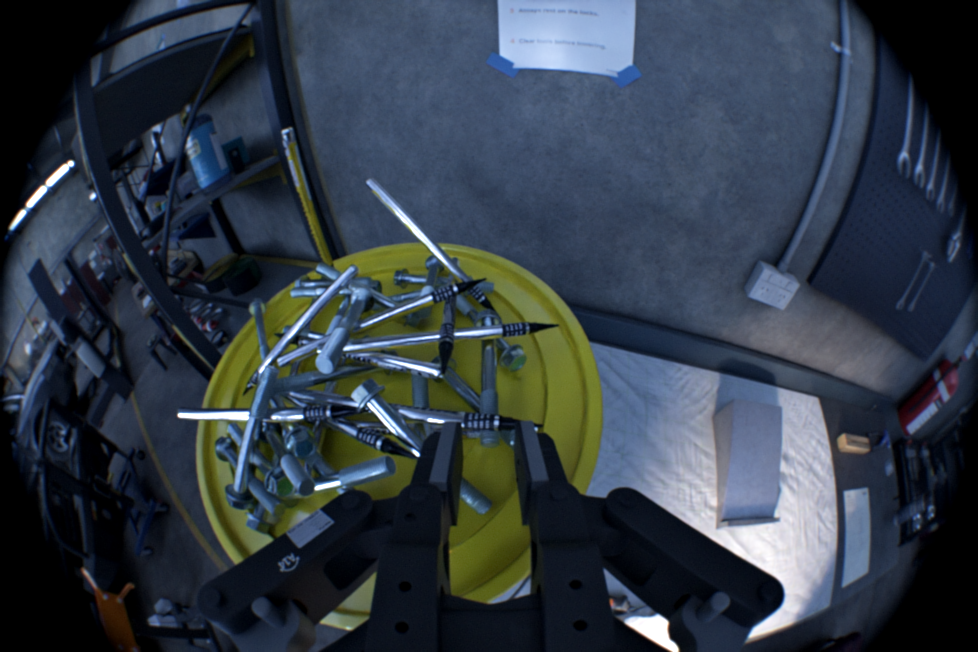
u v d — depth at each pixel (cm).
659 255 49.3
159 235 28.0
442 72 35.7
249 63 32.8
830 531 21.9
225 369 18.2
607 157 39.9
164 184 77.1
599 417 14.9
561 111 36.5
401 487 13.8
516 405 17.3
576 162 42.5
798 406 48.0
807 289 36.5
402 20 27.8
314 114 45.7
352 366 16.5
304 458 11.9
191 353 123.7
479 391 17.9
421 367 15.1
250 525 9.6
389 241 70.2
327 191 64.8
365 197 61.5
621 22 21.3
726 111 24.9
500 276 25.0
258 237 88.2
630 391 58.0
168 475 102.3
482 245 62.6
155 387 154.5
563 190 47.3
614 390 58.5
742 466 38.2
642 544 5.0
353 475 11.1
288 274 81.6
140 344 199.1
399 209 19.1
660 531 5.0
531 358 19.7
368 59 34.7
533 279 23.2
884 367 28.8
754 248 38.5
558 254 58.0
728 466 39.3
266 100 38.4
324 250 18.9
